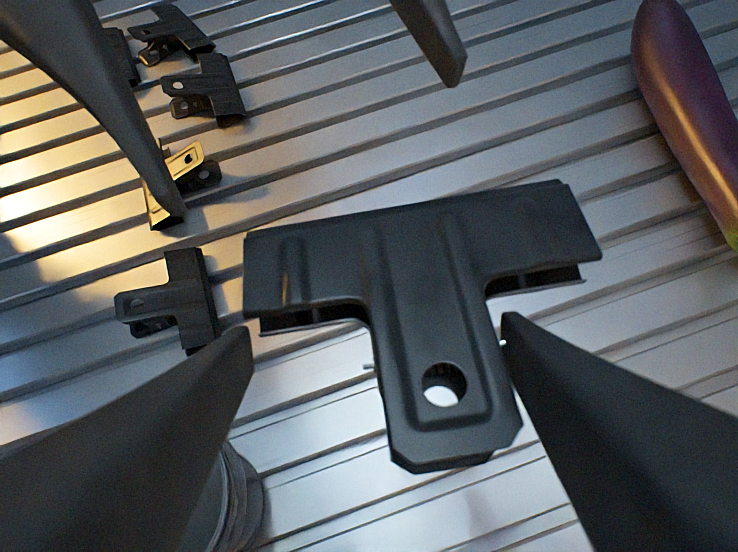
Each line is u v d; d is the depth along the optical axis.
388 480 0.297
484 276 0.107
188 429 0.077
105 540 0.054
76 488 0.054
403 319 0.103
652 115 0.392
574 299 0.335
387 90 0.429
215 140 0.423
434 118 0.412
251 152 0.414
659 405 0.064
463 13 0.465
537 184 0.123
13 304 0.382
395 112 0.418
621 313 0.327
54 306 0.369
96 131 0.447
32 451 0.062
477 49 0.440
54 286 0.379
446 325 0.101
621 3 0.447
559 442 0.077
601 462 0.061
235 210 0.390
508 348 0.106
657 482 0.051
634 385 0.070
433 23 0.120
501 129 0.400
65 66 0.113
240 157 0.412
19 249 0.393
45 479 0.056
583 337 0.323
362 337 0.336
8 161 0.444
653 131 0.396
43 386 0.353
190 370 0.087
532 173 0.391
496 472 0.305
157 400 0.075
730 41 0.417
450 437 0.088
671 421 0.060
